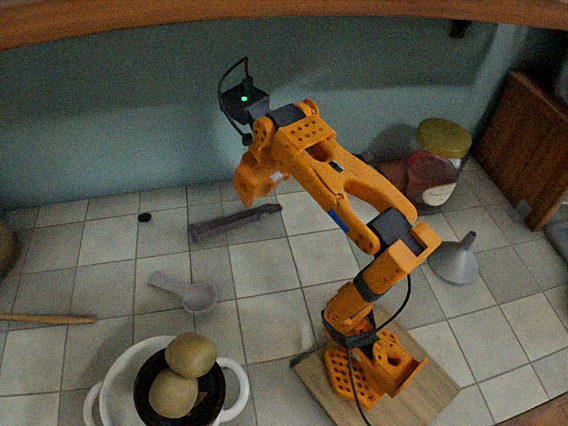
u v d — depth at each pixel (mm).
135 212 618
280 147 304
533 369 449
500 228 625
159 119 553
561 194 544
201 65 502
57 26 186
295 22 483
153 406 323
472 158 760
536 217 606
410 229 275
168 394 320
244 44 493
